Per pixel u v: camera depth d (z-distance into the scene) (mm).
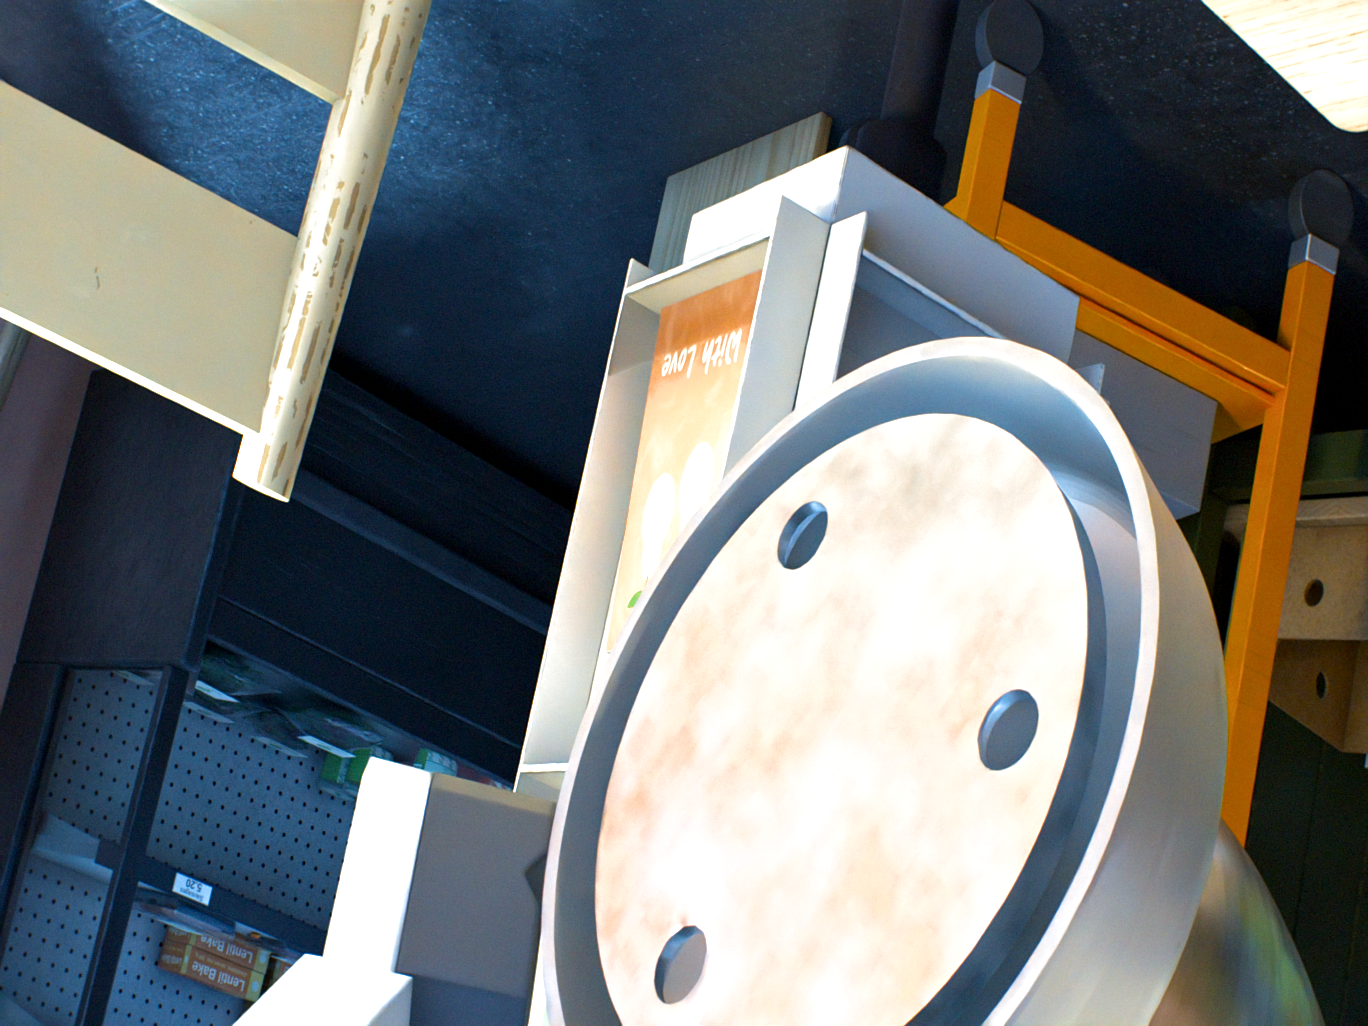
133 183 979
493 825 168
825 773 150
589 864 167
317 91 1014
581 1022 158
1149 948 136
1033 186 2775
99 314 968
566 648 1425
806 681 155
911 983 137
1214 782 140
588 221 3306
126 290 974
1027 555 147
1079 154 2669
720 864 153
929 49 1464
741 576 165
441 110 3127
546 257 3480
